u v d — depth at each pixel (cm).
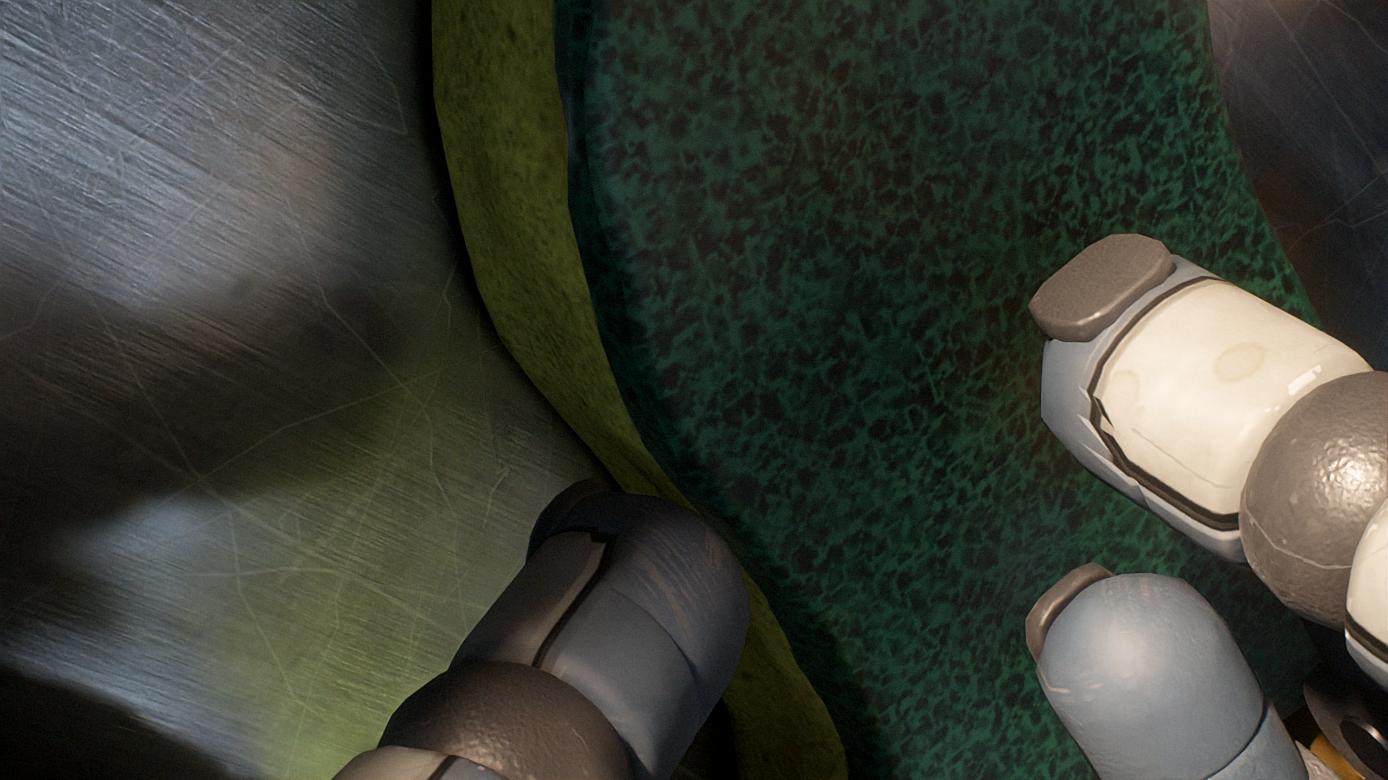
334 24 16.3
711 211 15.6
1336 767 22.4
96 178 15.6
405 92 16.8
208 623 17.2
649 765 14.2
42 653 16.5
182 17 15.6
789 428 16.7
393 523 18.0
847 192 16.4
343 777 13.1
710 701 15.0
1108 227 18.2
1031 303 15.8
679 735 14.5
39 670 16.5
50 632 16.4
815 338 16.6
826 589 17.4
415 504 18.0
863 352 16.9
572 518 15.5
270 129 16.3
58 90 15.2
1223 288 15.3
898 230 16.8
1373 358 25.2
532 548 15.8
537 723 13.5
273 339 16.8
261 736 17.8
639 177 15.2
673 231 15.5
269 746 17.9
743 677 19.6
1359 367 14.5
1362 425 13.7
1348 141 23.7
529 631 14.2
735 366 16.2
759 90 15.5
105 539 16.5
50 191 15.4
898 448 17.3
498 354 18.1
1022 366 18.0
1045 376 15.7
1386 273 24.9
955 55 16.6
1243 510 14.3
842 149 16.2
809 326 16.5
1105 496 19.1
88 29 15.2
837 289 16.6
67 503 16.2
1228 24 22.1
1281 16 22.5
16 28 14.9
